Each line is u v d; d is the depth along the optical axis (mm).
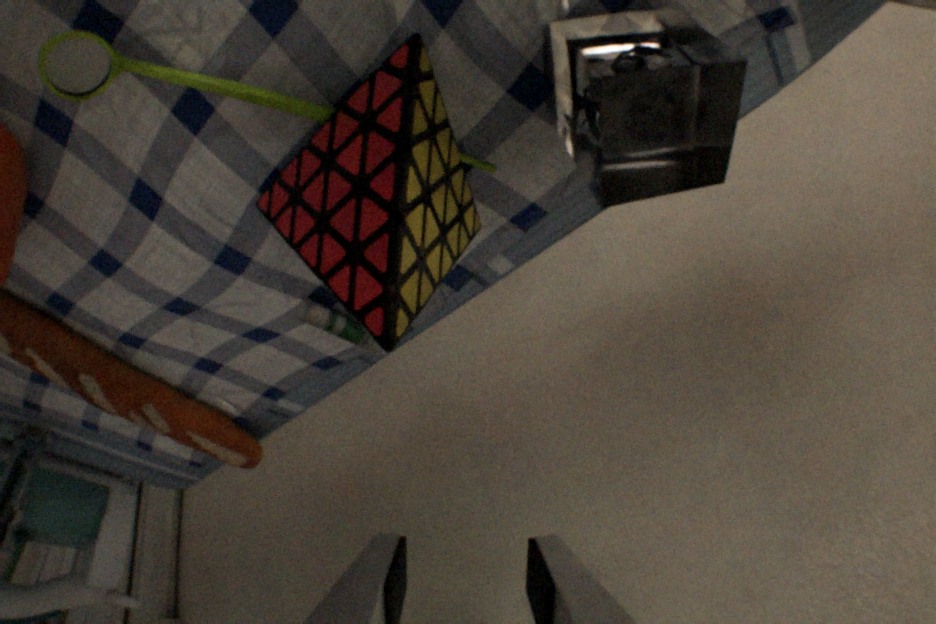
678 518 221
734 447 220
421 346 402
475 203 217
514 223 228
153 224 191
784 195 258
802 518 182
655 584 211
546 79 176
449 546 298
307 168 167
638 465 249
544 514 269
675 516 223
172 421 272
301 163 169
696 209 296
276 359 279
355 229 149
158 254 204
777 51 174
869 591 150
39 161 152
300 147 180
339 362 291
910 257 194
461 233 193
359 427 406
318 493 401
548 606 96
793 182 257
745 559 190
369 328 144
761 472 205
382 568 103
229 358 272
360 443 396
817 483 185
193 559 494
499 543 278
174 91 149
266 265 223
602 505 251
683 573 206
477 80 173
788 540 181
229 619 402
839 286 216
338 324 247
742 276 257
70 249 188
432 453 343
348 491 379
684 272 283
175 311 234
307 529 389
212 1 129
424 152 151
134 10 123
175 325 242
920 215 197
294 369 289
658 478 238
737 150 293
